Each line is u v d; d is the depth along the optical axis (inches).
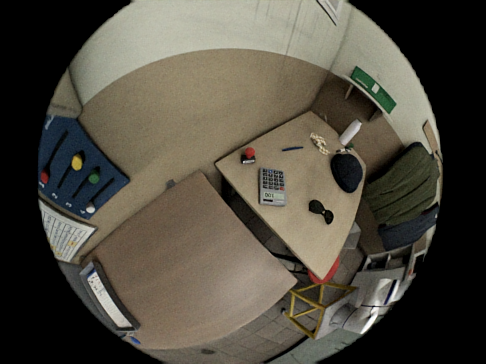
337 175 19.15
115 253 9.32
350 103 21.42
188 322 6.80
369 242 30.85
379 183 19.21
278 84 14.66
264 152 20.81
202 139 13.98
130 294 6.63
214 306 9.00
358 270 30.50
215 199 16.01
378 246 25.61
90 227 6.31
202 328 6.56
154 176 12.27
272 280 11.45
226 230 14.25
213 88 9.53
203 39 5.00
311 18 4.74
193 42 4.84
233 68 8.85
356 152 27.34
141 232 12.17
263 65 10.32
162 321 5.68
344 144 26.21
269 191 16.66
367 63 9.34
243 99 13.21
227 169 18.39
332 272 19.91
